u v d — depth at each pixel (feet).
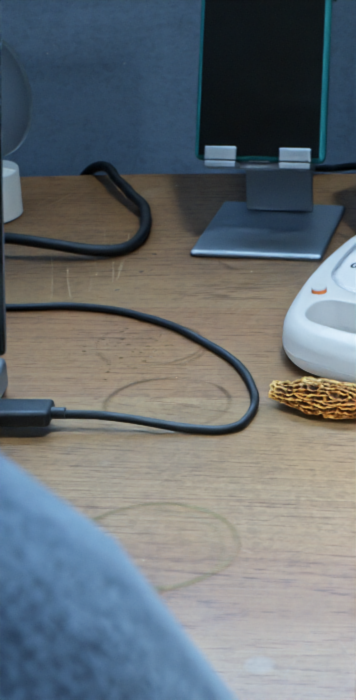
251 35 2.869
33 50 3.429
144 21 3.377
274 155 2.908
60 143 3.541
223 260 2.967
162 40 3.397
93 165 3.416
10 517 0.596
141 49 3.411
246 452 2.314
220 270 2.924
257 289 2.839
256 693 1.824
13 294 2.861
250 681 1.844
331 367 2.464
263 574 2.036
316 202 3.238
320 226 3.074
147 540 2.114
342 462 2.281
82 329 2.712
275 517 2.155
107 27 3.390
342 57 3.385
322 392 2.376
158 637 0.627
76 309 2.780
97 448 2.338
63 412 2.360
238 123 2.907
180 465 2.286
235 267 2.934
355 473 2.252
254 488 2.223
